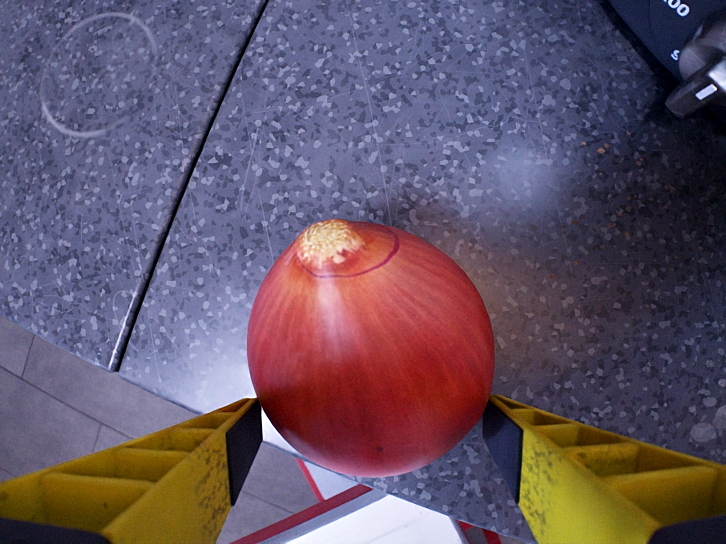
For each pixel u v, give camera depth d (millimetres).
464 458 157
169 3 180
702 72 106
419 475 158
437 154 166
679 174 159
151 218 173
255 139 172
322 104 171
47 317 173
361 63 171
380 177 167
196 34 178
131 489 63
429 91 168
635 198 159
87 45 182
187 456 77
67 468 69
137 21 181
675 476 61
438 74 169
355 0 174
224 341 167
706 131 159
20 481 61
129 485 64
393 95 169
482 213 163
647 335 155
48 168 178
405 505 227
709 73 103
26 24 186
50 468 67
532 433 88
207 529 80
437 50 169
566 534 69
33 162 179
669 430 152
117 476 78
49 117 181
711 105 142
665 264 157
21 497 61
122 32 181
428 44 170
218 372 166
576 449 77
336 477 802
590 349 157
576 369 156
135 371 169
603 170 161
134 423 1092
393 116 169
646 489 62
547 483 79
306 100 172
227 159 172
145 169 175
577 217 161
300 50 174
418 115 168
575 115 163
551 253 160
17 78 184
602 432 85
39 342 1130
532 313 159
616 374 155
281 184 170
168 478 67
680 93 117
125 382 1102
